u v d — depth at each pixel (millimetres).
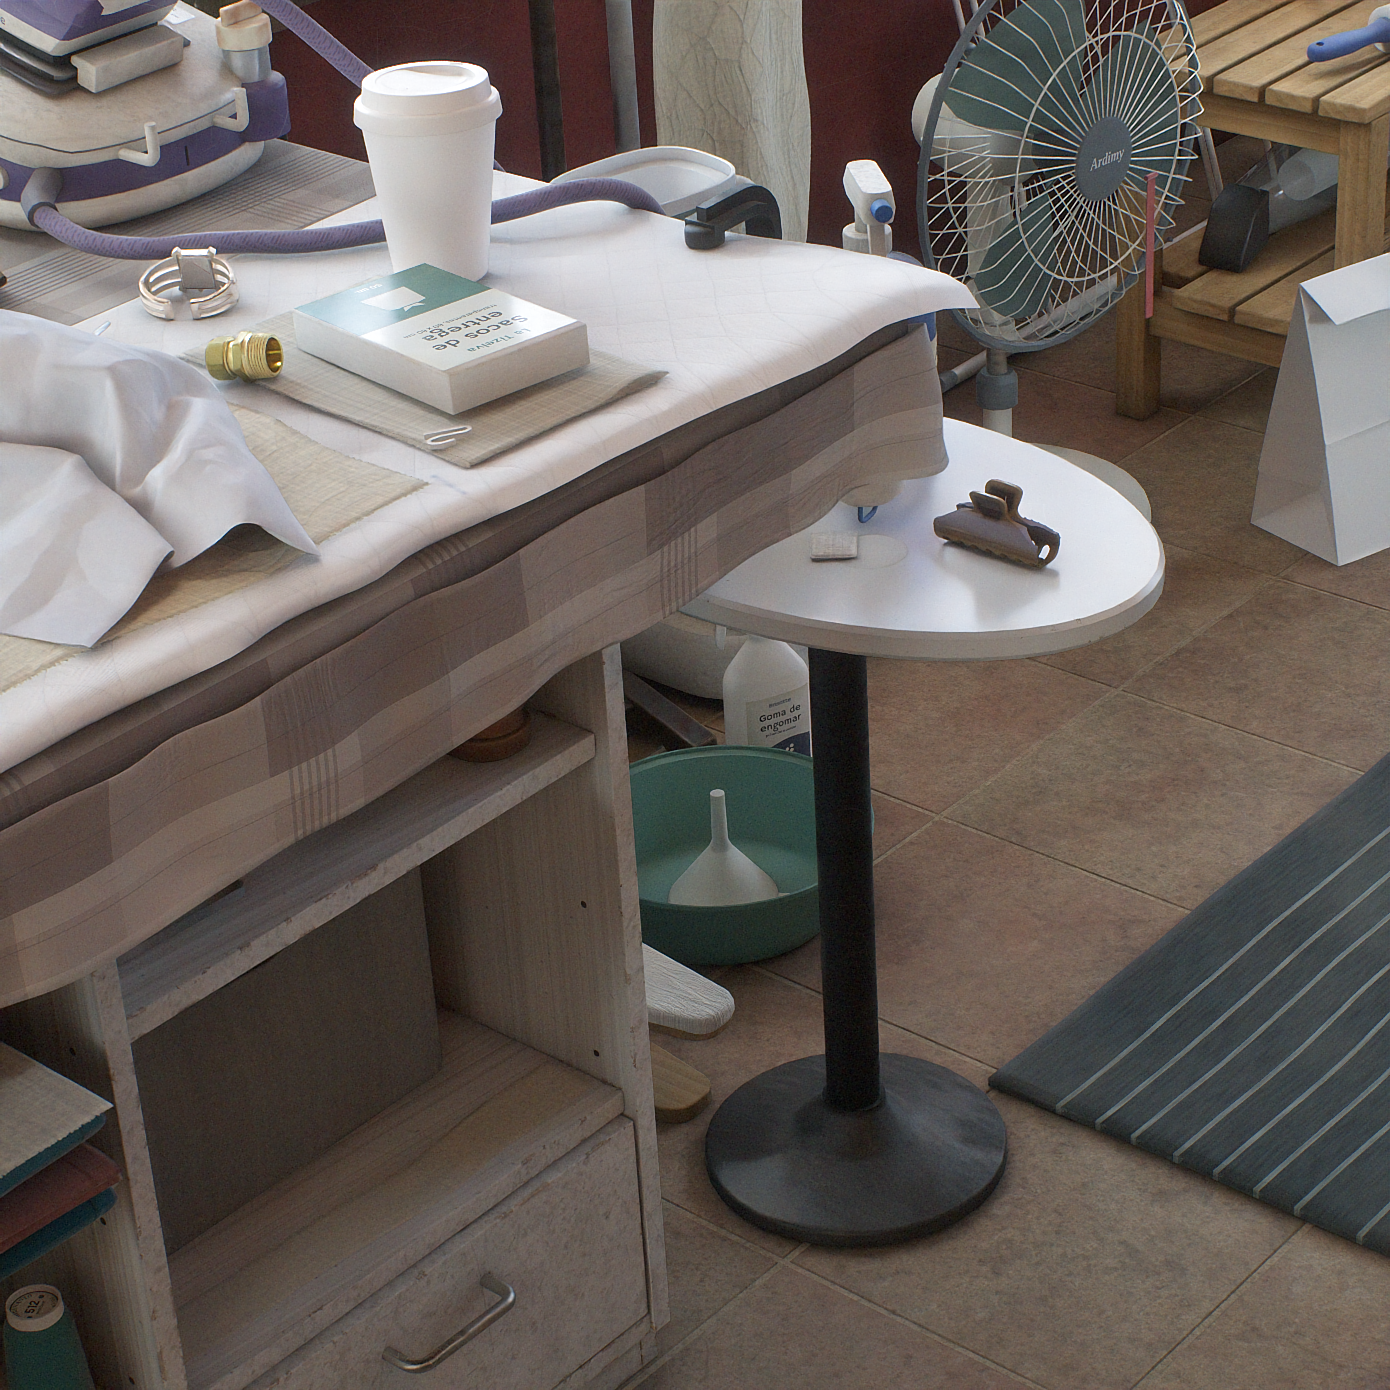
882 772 3244
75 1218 1891
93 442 1784
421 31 3435
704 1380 2476
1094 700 3346
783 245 2097
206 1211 2235
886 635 2236
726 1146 2694
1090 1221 2616
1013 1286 2551
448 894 2406
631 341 1958
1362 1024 2819
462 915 2405
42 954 1608
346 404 1891
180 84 2239
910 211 4198
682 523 1909
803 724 3182
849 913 2567
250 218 2233
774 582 2306
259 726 1679
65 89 2205
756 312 1985
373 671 1746
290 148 2350
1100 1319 2512
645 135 3757
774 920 2915
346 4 3342
